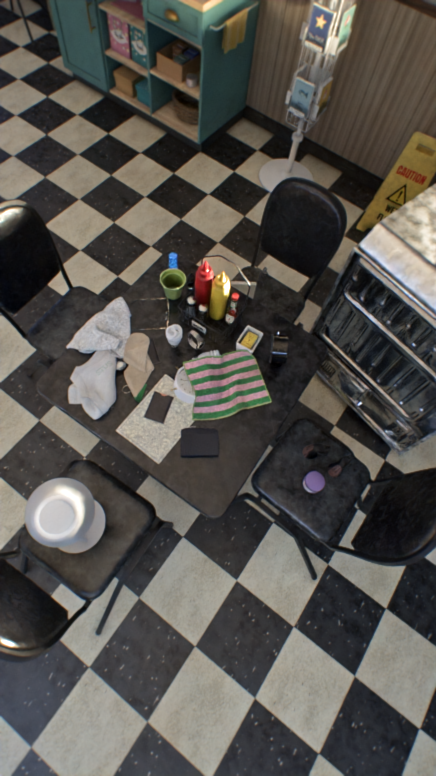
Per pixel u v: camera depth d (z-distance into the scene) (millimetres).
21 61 3332
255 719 1669
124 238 2656
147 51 2674
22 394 2157
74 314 1851
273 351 1390
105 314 1493
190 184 2914
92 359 1433
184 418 1389
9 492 1949
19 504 1931
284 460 1652
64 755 1571
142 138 3072
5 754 1557
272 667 1748
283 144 3185
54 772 1548
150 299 1583
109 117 3139
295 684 1730
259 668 1743
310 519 1564
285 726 1668
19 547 1448
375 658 1795
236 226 2785
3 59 3322
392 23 2305
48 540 1148
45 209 2700
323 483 1580
